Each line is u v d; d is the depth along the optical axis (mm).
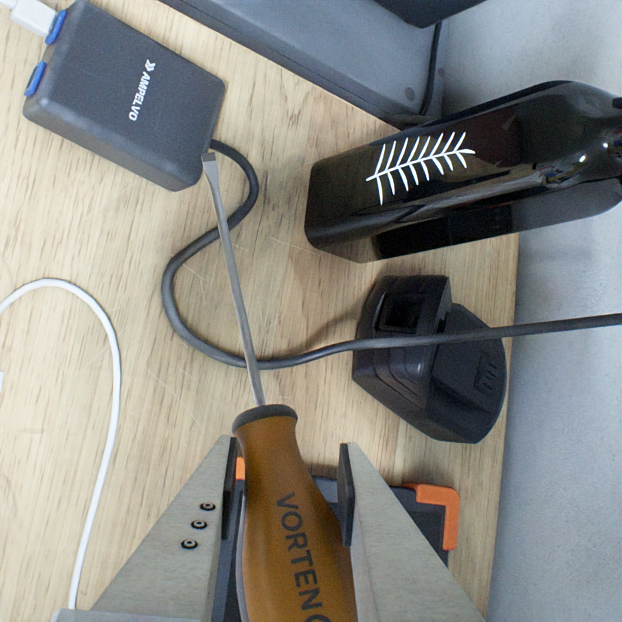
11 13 437
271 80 552
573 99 407
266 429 241
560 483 574
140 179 478
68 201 449
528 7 778
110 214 462
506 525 595
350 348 499
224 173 513
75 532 409
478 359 549
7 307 416
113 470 429
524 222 450
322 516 225
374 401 544
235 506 449
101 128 439
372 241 513
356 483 217
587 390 586
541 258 663
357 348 497
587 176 398
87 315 440
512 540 586
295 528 219
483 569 569
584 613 520
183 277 480
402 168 484
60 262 438
